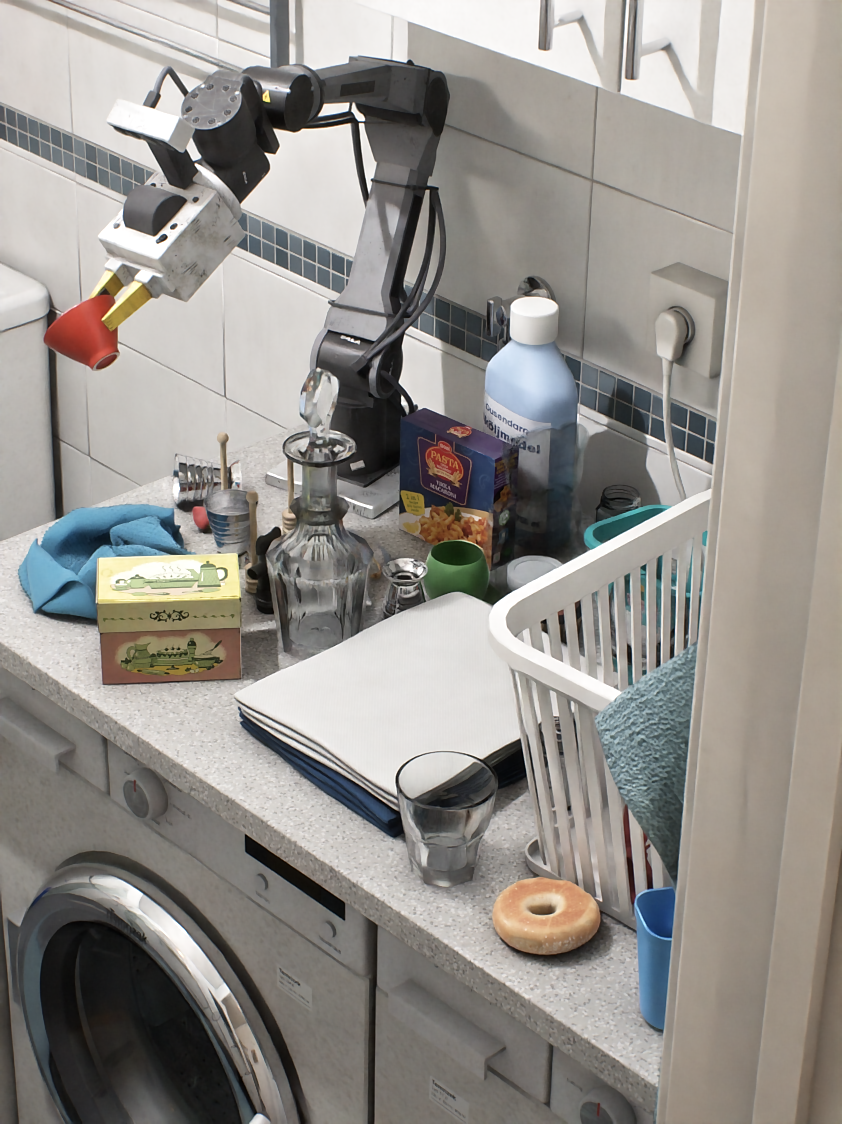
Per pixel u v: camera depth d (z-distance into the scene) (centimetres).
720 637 123.3
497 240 266.7
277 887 230.2
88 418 339.7
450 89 264.3
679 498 259.1
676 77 195.5
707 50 192.2
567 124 253.2
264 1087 238.6
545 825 205.8
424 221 274.5
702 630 125.0
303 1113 243.0
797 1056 127.6
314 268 291.7
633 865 199.2
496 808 218.4
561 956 200.7
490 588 251.5
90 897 249.3
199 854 238.7
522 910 201.5
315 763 220.2
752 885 127.7
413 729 220.6
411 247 264.5
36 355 334.7
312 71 237.8
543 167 257.8
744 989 130.9
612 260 254.8
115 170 315.3
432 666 229.6
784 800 123.8
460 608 238.9
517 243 264.6
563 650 232.9
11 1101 289.8
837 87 106.6
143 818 240.4
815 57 106.9
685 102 195.6
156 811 239.3
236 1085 239.4
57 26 314.3
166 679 235.1
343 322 263.7
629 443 262.0
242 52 288.3
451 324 277.0
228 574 235.2
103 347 225.8
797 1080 128.3
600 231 254.7
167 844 243.5
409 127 259.6
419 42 265.4
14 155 331.7
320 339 263.9
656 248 249.6
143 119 222.6
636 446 261.3
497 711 223.2
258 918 235.3
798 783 120.9
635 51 192.1
